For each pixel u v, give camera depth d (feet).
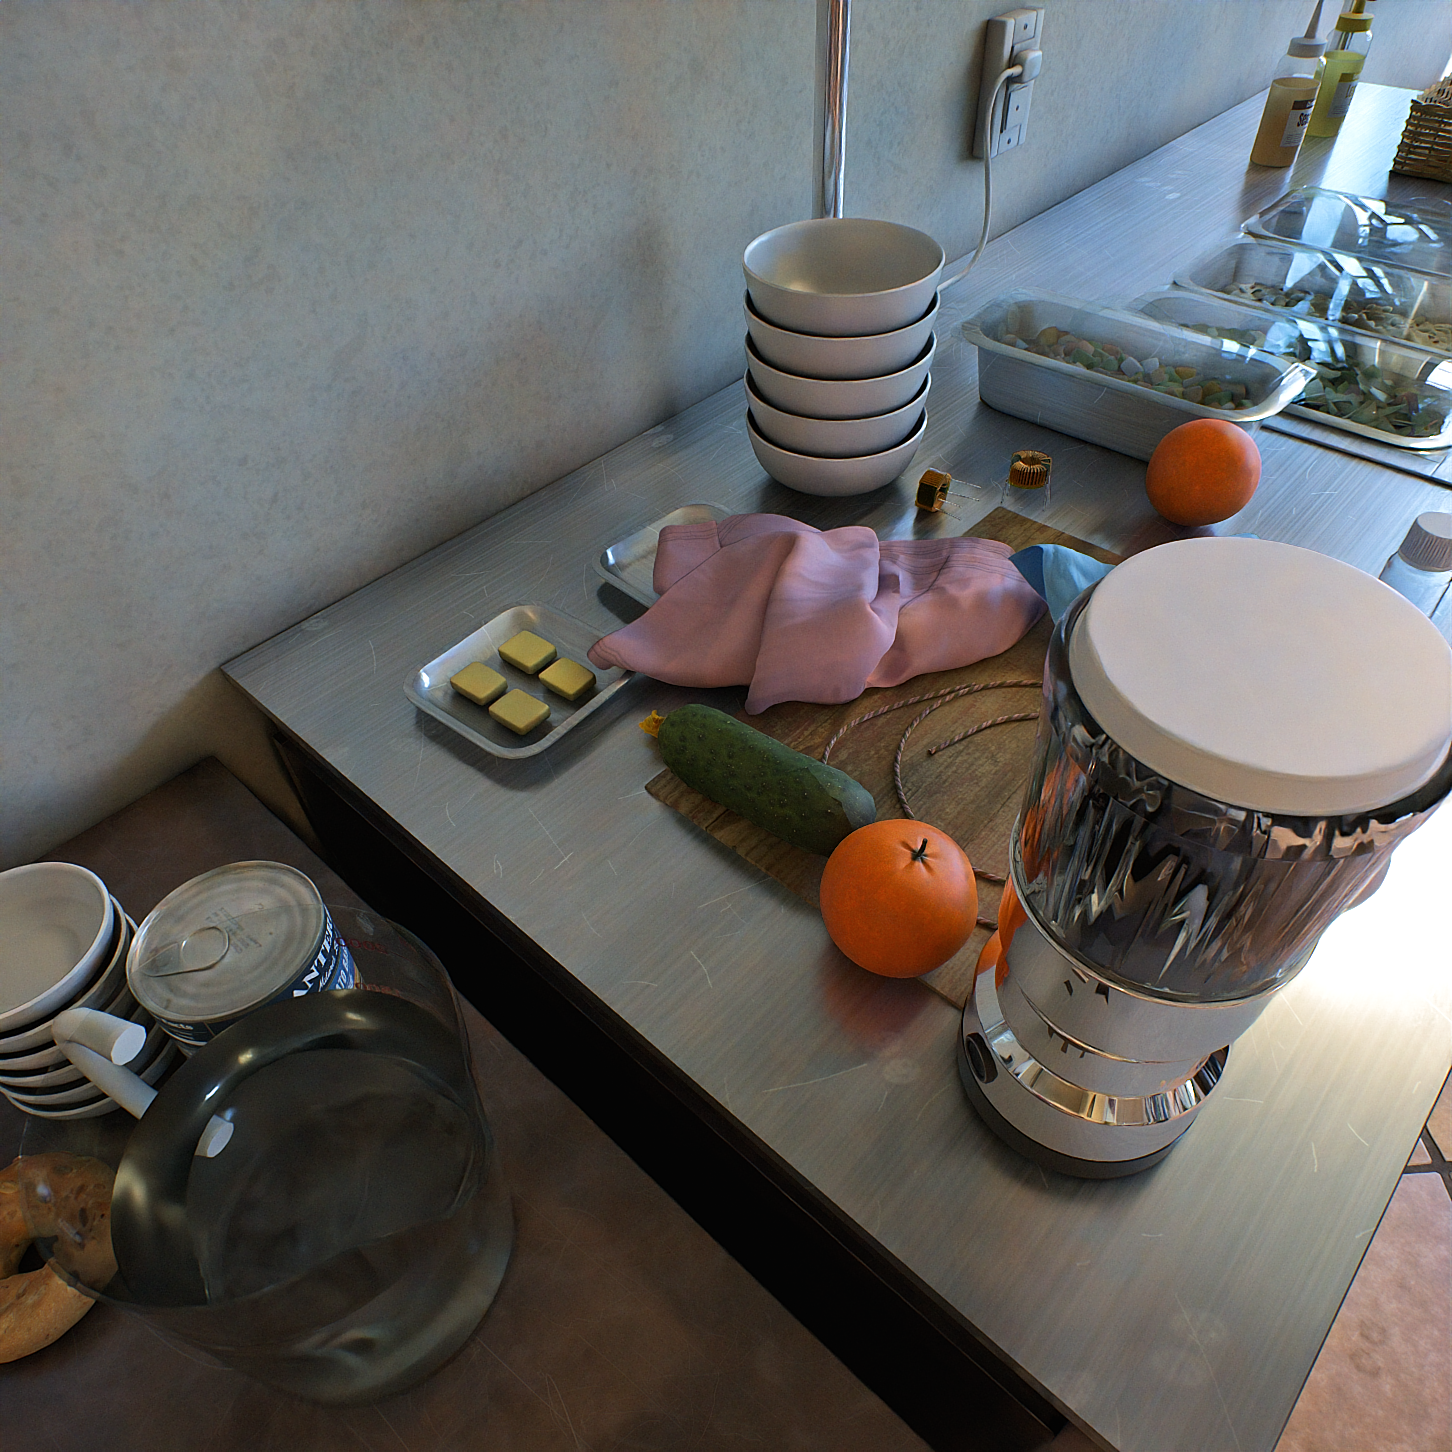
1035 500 2.638
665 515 2.559
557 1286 1.561
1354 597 0.956
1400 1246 3.984
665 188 2.615
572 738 2.099
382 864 2.318
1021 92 3.422
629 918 1.786
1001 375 2.854
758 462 2.816
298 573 2.349
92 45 1.634
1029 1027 1.319
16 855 2.164
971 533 2.530
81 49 1.627
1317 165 4.288
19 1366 1.512
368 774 2.050
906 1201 1.438
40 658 2.014
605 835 1.918
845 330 2.276
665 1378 1.470
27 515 1.879
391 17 1.944
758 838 1.887
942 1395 1.624
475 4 2.049
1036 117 3.712
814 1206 1.603
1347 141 4.484
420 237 2.190
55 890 1.705
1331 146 4.446
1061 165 3.995
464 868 1.876
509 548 2.575
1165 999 1.078
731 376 3.138
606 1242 1.602
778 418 2.468
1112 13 3.764
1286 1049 1.574
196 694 2.300
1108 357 2.812
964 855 1.623
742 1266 1.571
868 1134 1.506
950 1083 1.556
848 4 2.348
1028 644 2.234
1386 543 2.456
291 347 2.095
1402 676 0.888
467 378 2.441
